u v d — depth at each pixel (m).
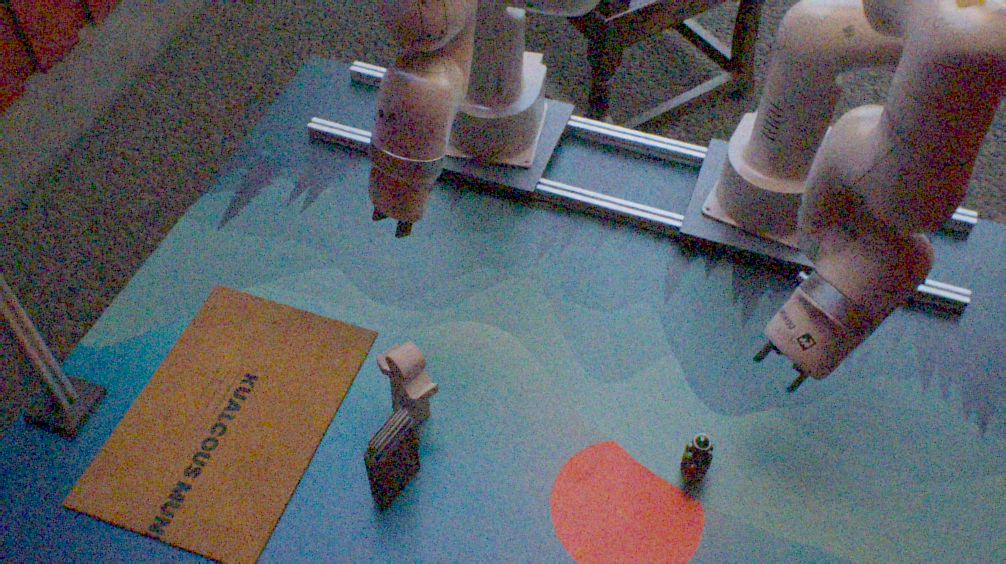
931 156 0.756
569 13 1.049
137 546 0.925
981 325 1.088
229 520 0.936
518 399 1.027
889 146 0.776
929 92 0.726
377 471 0.887
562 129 1.264
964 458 0.981
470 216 1.200
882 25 0.786
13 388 1.945
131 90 2.539
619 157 1.267
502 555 0.915
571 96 2.518
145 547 0.924
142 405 1.020
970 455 0.983
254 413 1.013
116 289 2.107
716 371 1.049
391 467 0.905
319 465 0.978
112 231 2.217
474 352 1.066
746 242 1.134
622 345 1.072
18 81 2.162
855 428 1.003
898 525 0.935
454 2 0.850
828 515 0.941
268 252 1.163
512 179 1.204
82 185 2.313
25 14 2.131
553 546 0.921
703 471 0.940
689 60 2.610
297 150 1.279
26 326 0.916
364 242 1.173
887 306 0.863
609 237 1.176
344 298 1.117
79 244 2.192
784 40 0.980
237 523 0.934
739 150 1.126
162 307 1.110
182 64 2.608
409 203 0.953
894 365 1.053
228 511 0.942
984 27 0.693
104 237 2.205
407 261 1.153
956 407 1.019
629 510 0.944
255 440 0.992
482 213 1.203
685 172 1.248
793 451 0.986
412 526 0.935
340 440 0.996
